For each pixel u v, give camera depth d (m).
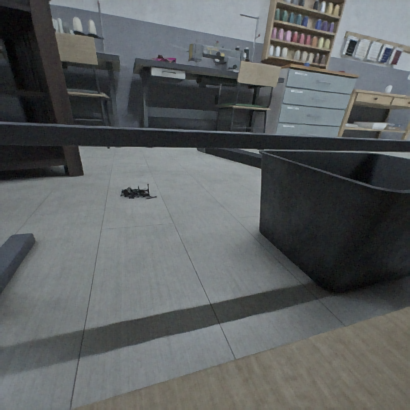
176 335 0.338
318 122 2.393
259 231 0.655
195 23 2.092
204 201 0.866
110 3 1.856
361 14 2.507
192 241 0.591
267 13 2.228
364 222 0.337
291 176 0.469
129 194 0.857
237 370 0.164
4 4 0.702
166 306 0.387
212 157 1.758
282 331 0.355
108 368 0.289
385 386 0.160
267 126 2.424
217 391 0.151
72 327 0.339
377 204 0.315
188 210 0.777
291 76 2.063
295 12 2.293
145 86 1.968
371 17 2.556
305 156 0.625
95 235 0.587
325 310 0.400
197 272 0.477
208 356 0.311
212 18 2.113
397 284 0.479
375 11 2.536
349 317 0.389
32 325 0.338
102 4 1.845
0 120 2.009
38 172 1.087
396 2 2.555
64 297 0.391
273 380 0.160
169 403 0.143
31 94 0.855
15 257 0.446
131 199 0.838
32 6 0.747
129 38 2.001
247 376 0.161
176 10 2.006
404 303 0.429
